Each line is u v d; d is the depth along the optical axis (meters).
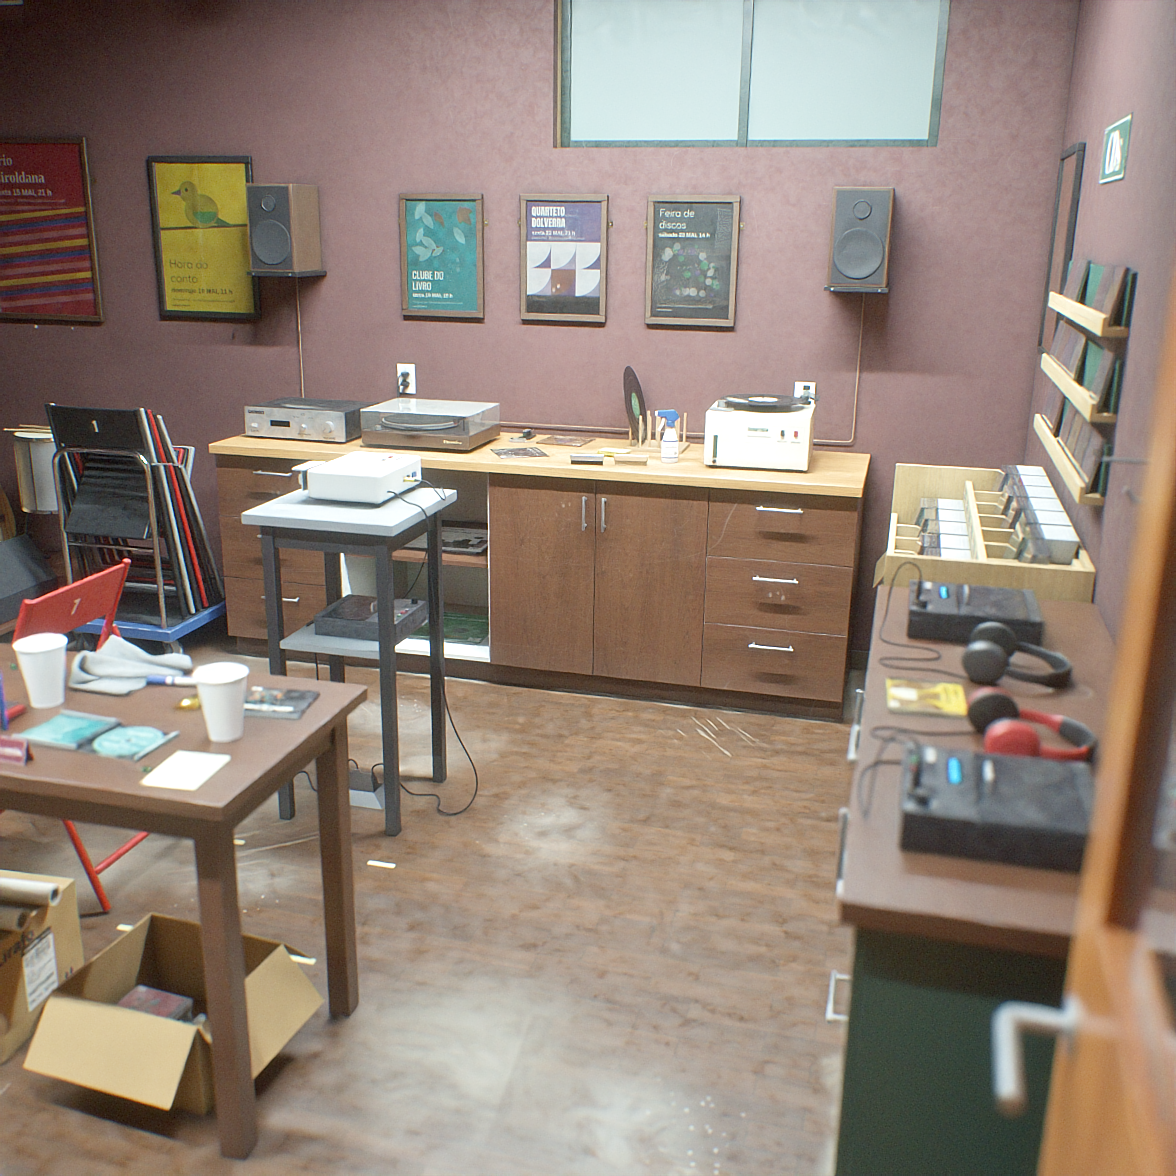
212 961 2.108
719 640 4.238
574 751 3.978
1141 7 2.715
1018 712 1.891
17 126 5.082
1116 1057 0.813
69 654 2.636
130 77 4.890
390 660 3.254
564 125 4.597
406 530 3.300
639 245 4.544
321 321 4.966
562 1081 2.440
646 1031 2.596
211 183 4.912
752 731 4.157
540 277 4.664
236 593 4.707
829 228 4.351
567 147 4.616
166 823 2.060
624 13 4.446
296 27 4.656
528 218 4.613
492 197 4.639
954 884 1.470
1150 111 2.484
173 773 2.074
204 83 4.815
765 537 4.093
